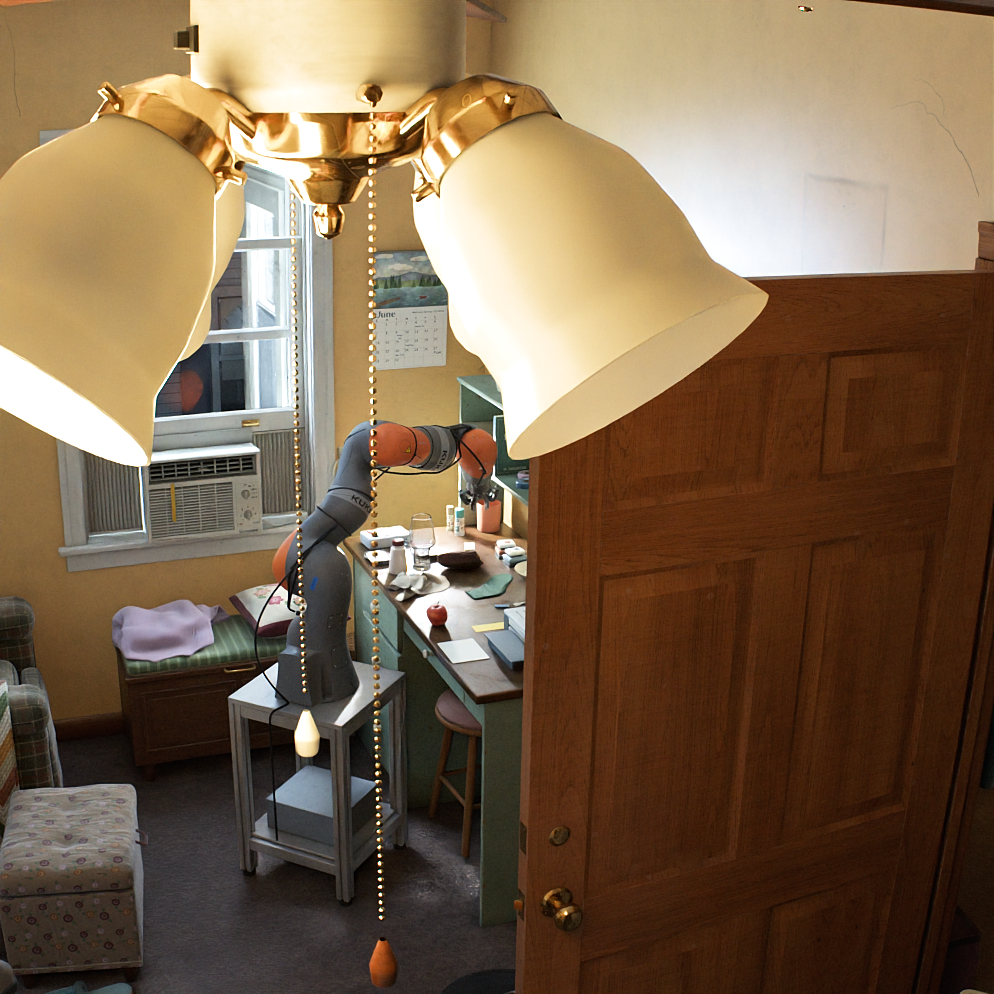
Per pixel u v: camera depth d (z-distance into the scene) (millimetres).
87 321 461
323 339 4660
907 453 2361
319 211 603
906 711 2551
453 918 3791
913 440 2352
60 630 4599
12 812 3518
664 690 2272
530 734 2182
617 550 2148
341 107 545
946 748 2630
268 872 3983
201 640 4425
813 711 2439
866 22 2686
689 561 2215
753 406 2182
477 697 3498
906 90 2598
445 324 4821
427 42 548
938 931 2851
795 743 2451
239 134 565
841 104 2805
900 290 2243
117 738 4749
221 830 4197
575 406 573
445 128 519
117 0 4070
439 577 4264
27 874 3254
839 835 2568
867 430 2300
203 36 549
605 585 2166
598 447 2077
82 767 4535
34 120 4081
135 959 3390
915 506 2399
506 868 3718
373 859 4074
